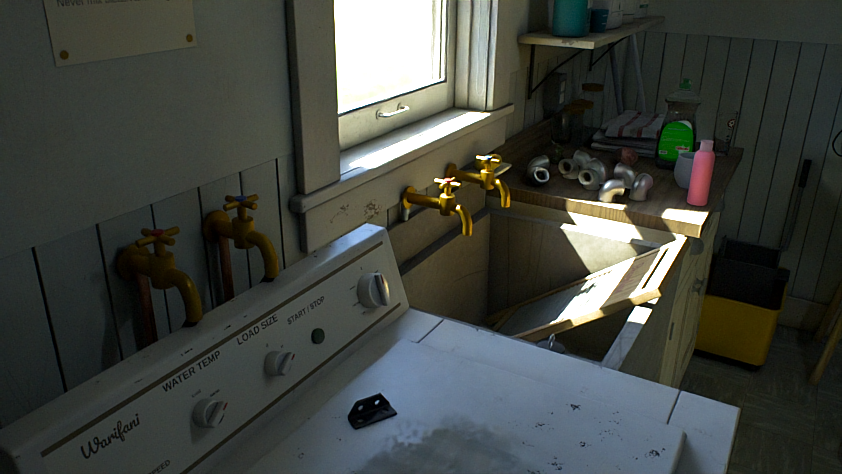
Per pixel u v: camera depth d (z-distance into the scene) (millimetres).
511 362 1102
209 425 844
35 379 845
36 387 848
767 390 2568
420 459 863
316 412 948
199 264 1045
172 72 928
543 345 1224
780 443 2294
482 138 1811
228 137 1042
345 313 1113
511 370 1082
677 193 1876
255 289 1003
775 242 2928
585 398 985
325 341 1068
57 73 789
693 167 1770
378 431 913
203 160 1008
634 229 1758
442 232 1706
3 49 732
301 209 1187
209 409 852
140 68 883
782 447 2276
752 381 2620
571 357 1118
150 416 809
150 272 894
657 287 1356
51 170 807
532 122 2159
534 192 1869
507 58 1838
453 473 841
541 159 1967
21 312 811
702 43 2816
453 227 1756
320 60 1162
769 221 2912
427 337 1169
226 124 1033
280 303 998
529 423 932
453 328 1197
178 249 1003
